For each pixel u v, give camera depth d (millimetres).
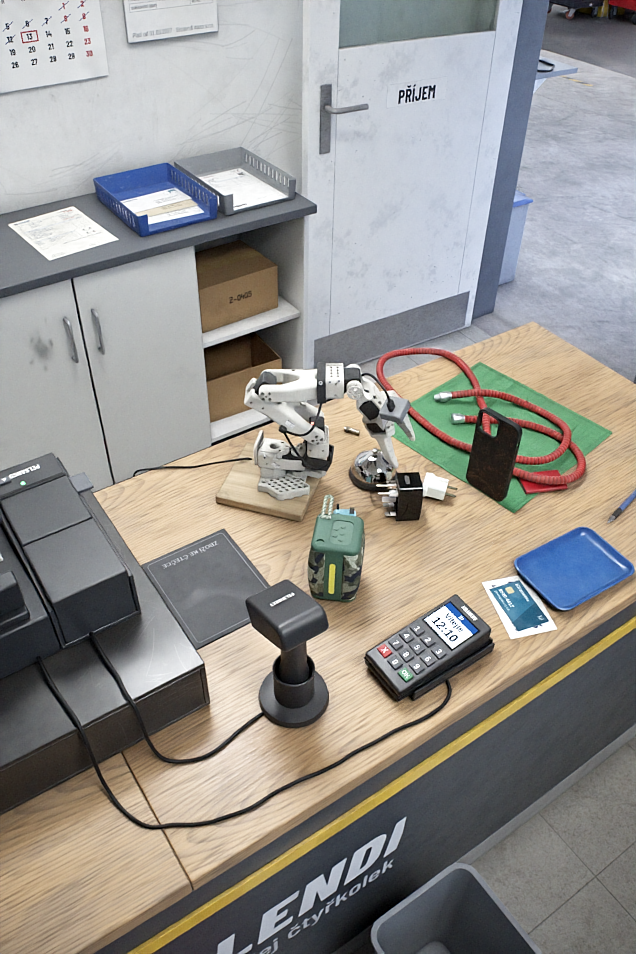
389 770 1070
